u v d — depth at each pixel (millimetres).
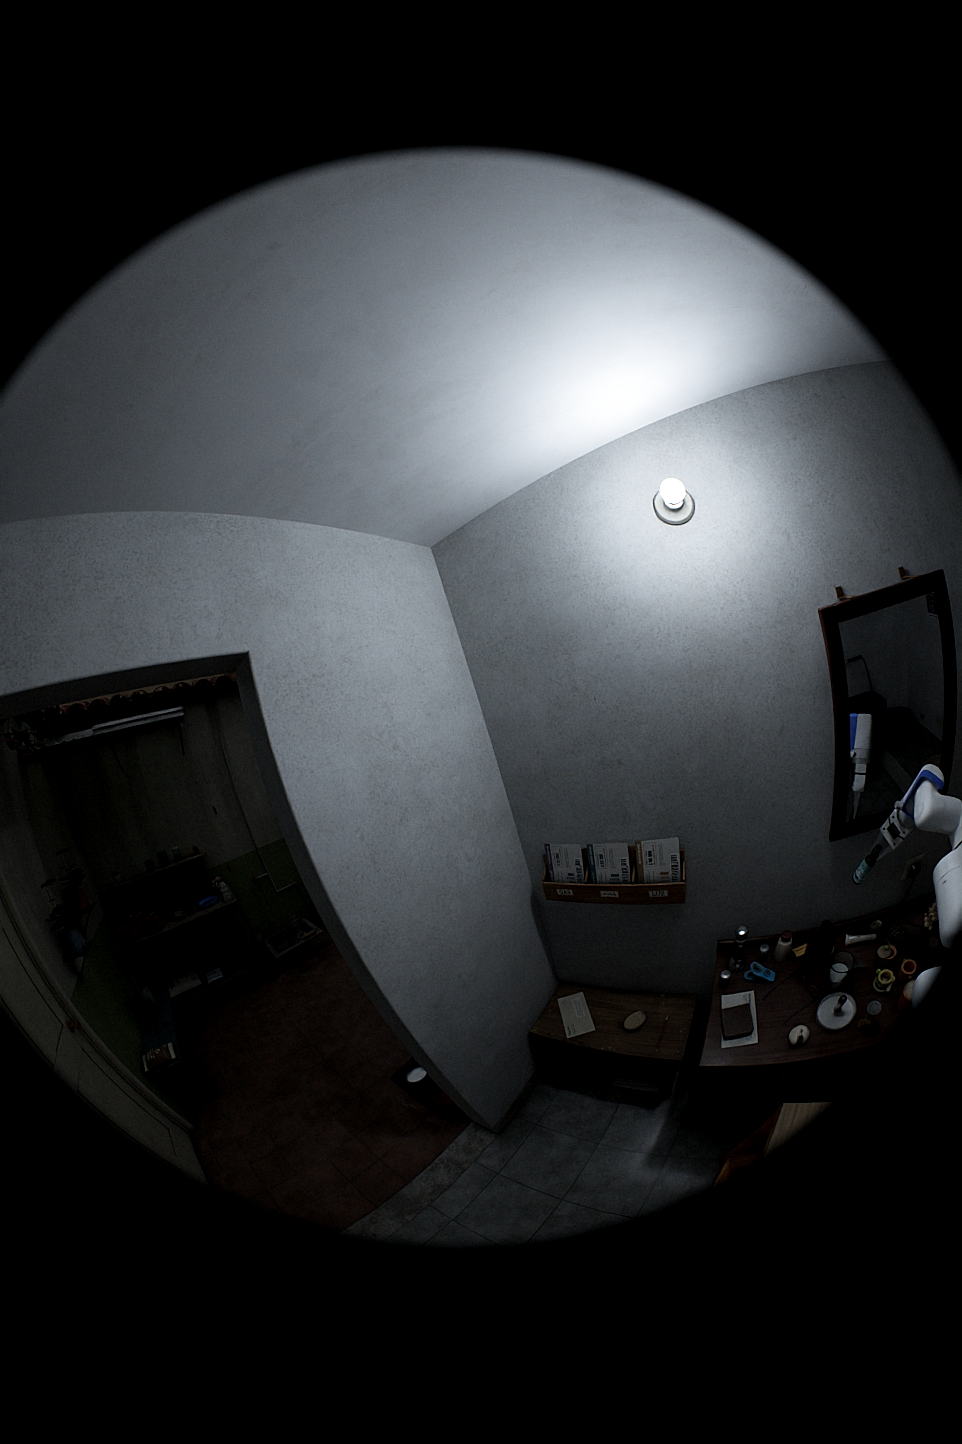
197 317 136
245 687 630
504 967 902
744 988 470
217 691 2701
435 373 405
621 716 848
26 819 669
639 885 809
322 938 2399
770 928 570
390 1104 783
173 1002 1194
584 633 873
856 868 392
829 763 478
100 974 701
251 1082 795
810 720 512
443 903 800
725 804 683
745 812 646
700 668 692
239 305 153
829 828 472
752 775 629
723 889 687
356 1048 1196
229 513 575
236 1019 1343
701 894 734
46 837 837
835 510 357
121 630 382
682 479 604
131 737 1954
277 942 2384
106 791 1663
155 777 2059
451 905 819
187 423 299
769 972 448
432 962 710
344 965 2084
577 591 860
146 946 1242
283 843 2844
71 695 337
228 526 576
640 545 724
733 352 285
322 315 226
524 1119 621
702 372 378
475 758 1054
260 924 2366
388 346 322
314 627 719
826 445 305
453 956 766
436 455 651
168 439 304
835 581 411
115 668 368
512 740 1084
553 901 1085
